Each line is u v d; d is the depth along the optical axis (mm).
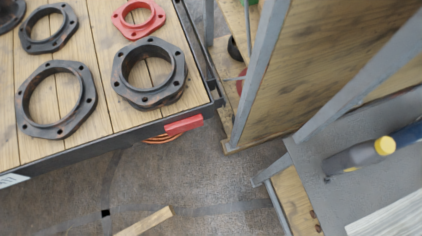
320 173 701
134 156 1597
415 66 407
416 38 269
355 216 663
